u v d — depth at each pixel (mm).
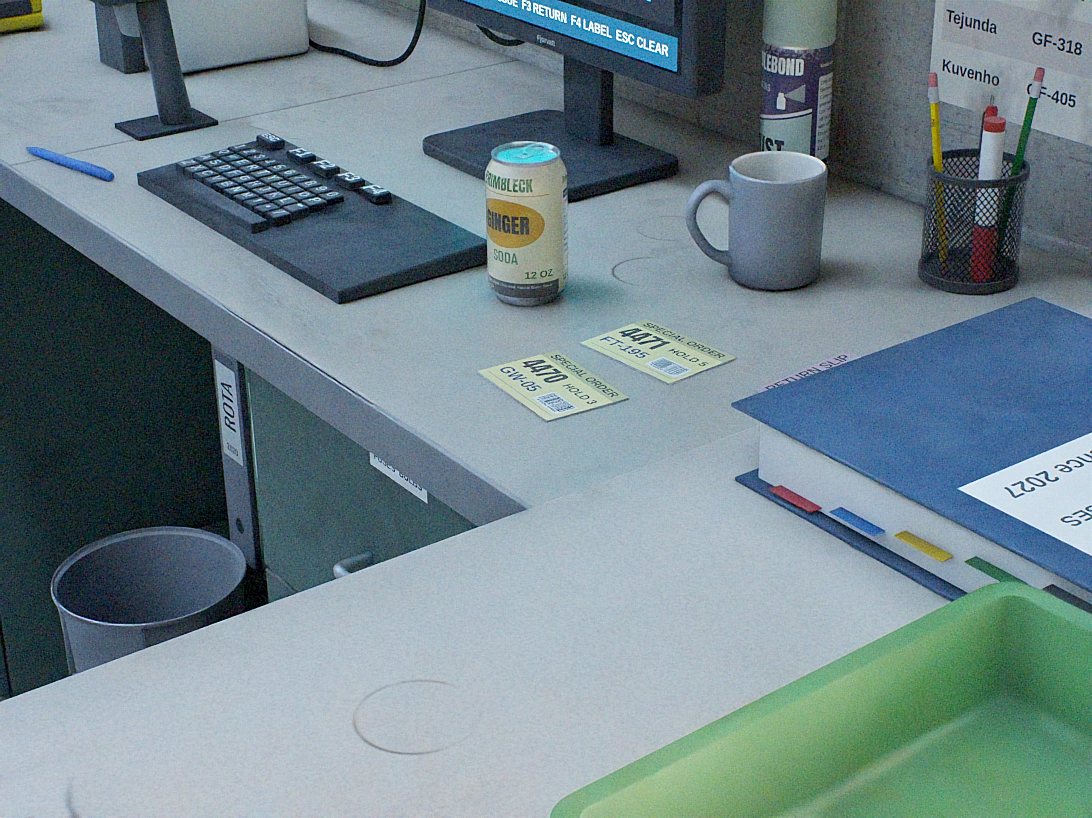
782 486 1119
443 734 912
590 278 1584
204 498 2625
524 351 1451
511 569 1051
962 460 1044
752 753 819
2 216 2304
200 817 858
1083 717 890
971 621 895
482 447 1306
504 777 881
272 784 879
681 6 1632
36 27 2339
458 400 1374
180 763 895
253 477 2468
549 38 1802
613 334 1474
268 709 933
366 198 1715
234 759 897
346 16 2385
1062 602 899
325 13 2400
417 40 2134
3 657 2525
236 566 2428
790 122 1701
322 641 988
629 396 1376
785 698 831
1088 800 854
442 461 1303
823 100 1699
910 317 1499
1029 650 908
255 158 1807
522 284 1516
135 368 2487
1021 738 897
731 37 1892
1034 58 1584
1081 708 890
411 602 1021
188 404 2555
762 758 824
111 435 2501
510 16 1845
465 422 1342
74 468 2486
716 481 1140
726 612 1007
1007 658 916
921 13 1677
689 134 1932
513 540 1080
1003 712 916
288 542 1616
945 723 900
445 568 1053
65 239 1787
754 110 1893
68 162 1855
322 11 2410
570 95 1869
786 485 1117
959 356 1168
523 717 924
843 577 1038
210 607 2299
